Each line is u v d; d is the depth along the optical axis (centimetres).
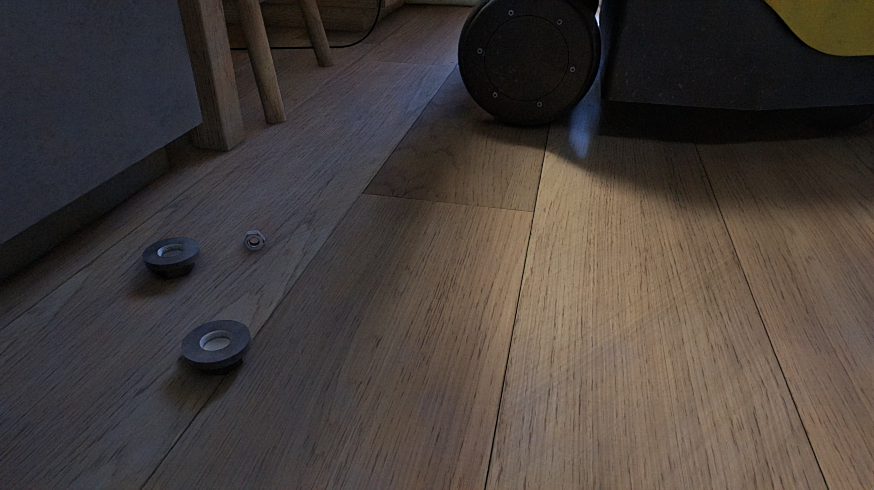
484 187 68.2
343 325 46.9
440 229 59.9
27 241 53.5
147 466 35.7
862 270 54.1
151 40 57.8
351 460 36.0
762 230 60.1
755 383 41.9
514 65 79.5
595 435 37.8
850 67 72.7
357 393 40.7
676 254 56.2
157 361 43.4
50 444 37.1
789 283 52.2
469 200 65.5
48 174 48.1
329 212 62.8
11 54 43.8
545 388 41.2
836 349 45.0
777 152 77.3
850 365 43.5
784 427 38.6
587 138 81.2
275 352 44.2
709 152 77.2
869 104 82.0
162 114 60.6
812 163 74.3
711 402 40.3
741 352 44.6
